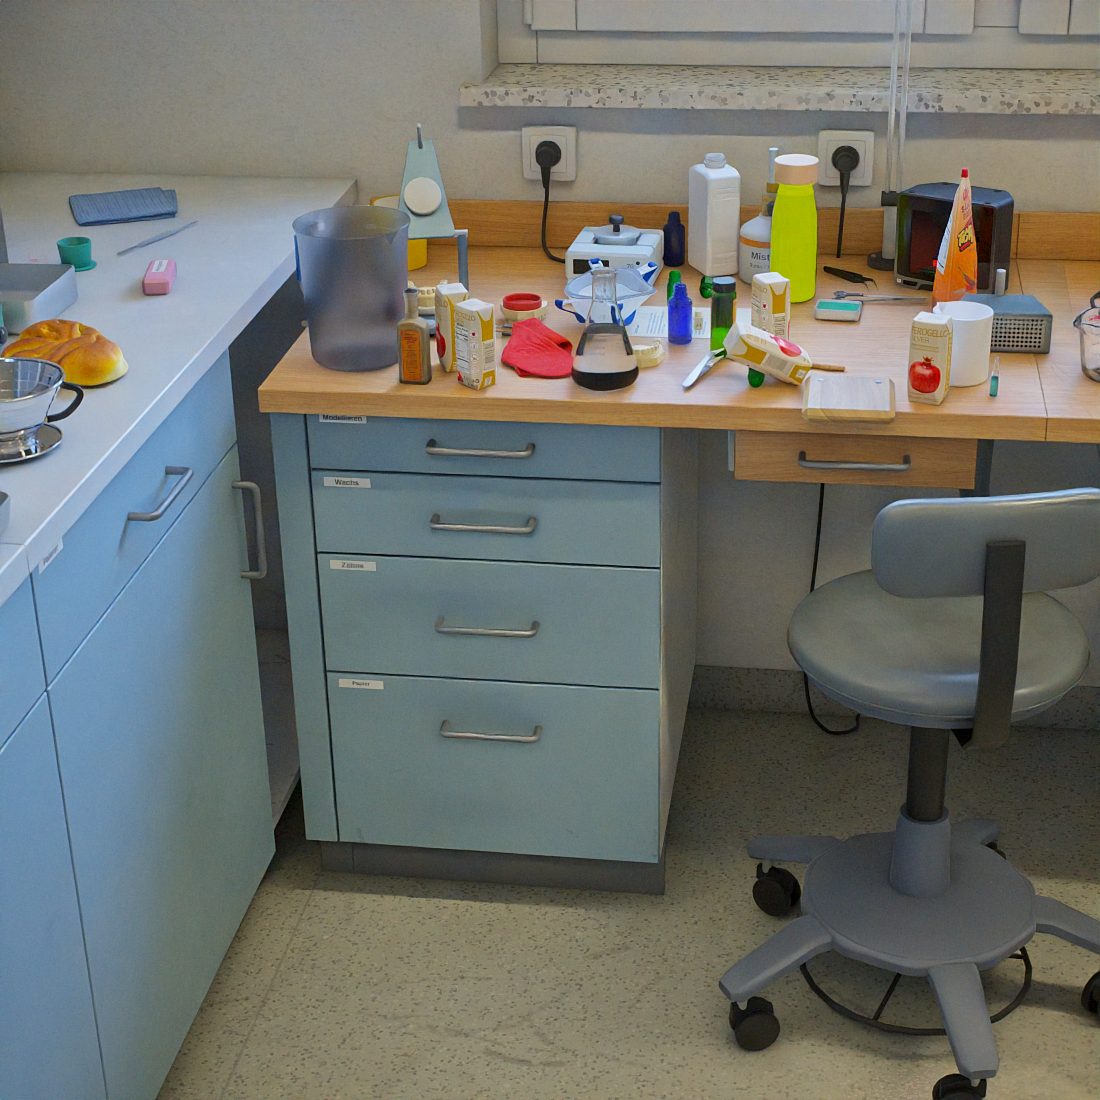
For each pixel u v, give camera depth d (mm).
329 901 2876
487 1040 2590
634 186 2996
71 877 2055
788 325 2560
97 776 2115
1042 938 2763
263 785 2738
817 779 3147
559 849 2783
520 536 2583
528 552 2591
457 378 2534
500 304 2727
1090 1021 2600
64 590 2001
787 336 2564
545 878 2890
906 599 2480
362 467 2575
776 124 2924
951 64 2977
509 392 2485
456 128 2999
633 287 2697
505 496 2562
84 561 2050
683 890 2883
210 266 2653
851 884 2605
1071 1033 2579
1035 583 2191
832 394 2406
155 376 2274
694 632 3247
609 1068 2536
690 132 2948
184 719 2391
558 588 2607
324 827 2828
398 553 2621
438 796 2775
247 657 2636
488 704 2699
